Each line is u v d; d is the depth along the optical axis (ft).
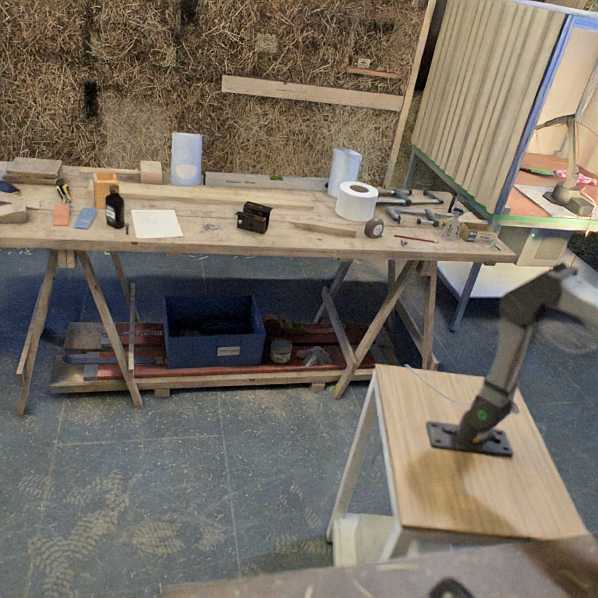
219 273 10.247
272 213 6.795
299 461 6.783
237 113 10.802
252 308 8.138
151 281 9.653
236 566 5.520
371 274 11.161
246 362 7.630
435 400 4.386
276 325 8.327
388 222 7.137
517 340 3.428
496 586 2.957
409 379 4.559
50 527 5.553
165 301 7.699
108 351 7.634
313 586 2.795
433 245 6.754
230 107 10.851
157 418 7.004
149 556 5.464
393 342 9.259
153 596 5.145
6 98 9.751
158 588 5.215
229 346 7.387
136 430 6.785
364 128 11.547
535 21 7.547
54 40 9.487
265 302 9.667
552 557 3.166
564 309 3.162
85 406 6.981
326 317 9.575
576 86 11.498
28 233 5.452
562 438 7.907
